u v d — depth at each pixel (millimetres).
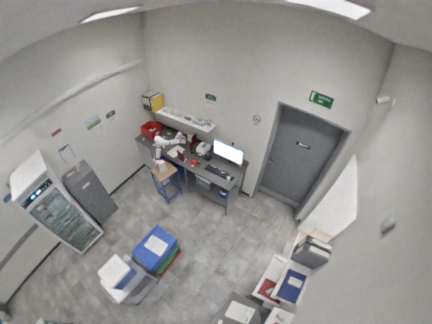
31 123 1653
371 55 1122
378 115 1231
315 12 1219
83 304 1874
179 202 3622
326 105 1798
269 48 1794
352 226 1081
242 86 2338
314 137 2384
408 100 684
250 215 3416
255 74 2118
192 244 2980
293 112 2370
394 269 402
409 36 401
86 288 2116
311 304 947
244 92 2380
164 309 2101
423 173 447
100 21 1869
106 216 3177
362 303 467
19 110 1405
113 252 2731
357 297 538
